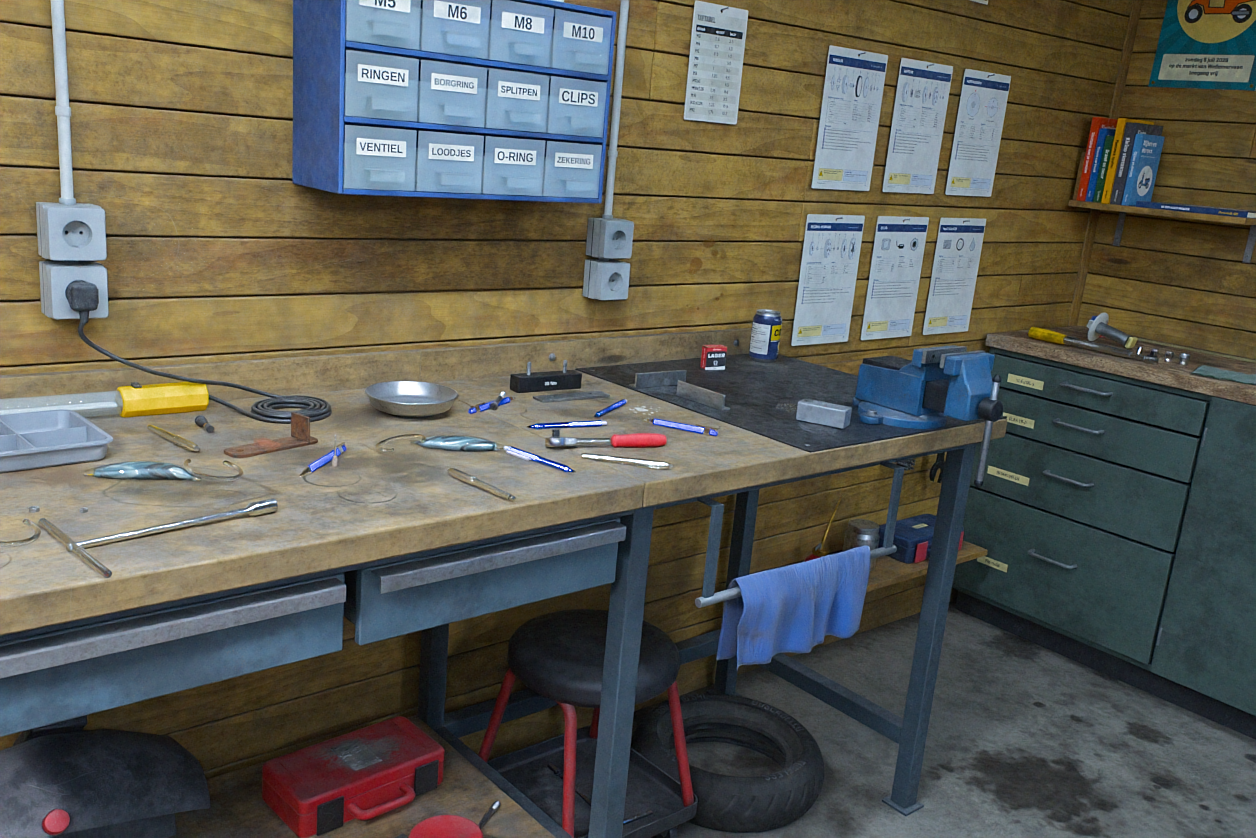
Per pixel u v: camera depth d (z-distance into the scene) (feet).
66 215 5.200
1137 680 10.148
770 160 8.342
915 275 9.821
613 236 7.381
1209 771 8.868
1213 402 9.222
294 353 6.286
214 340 5.978
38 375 5.408
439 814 6.339
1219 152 10.676
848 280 9.243
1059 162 10.901
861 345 9.620
